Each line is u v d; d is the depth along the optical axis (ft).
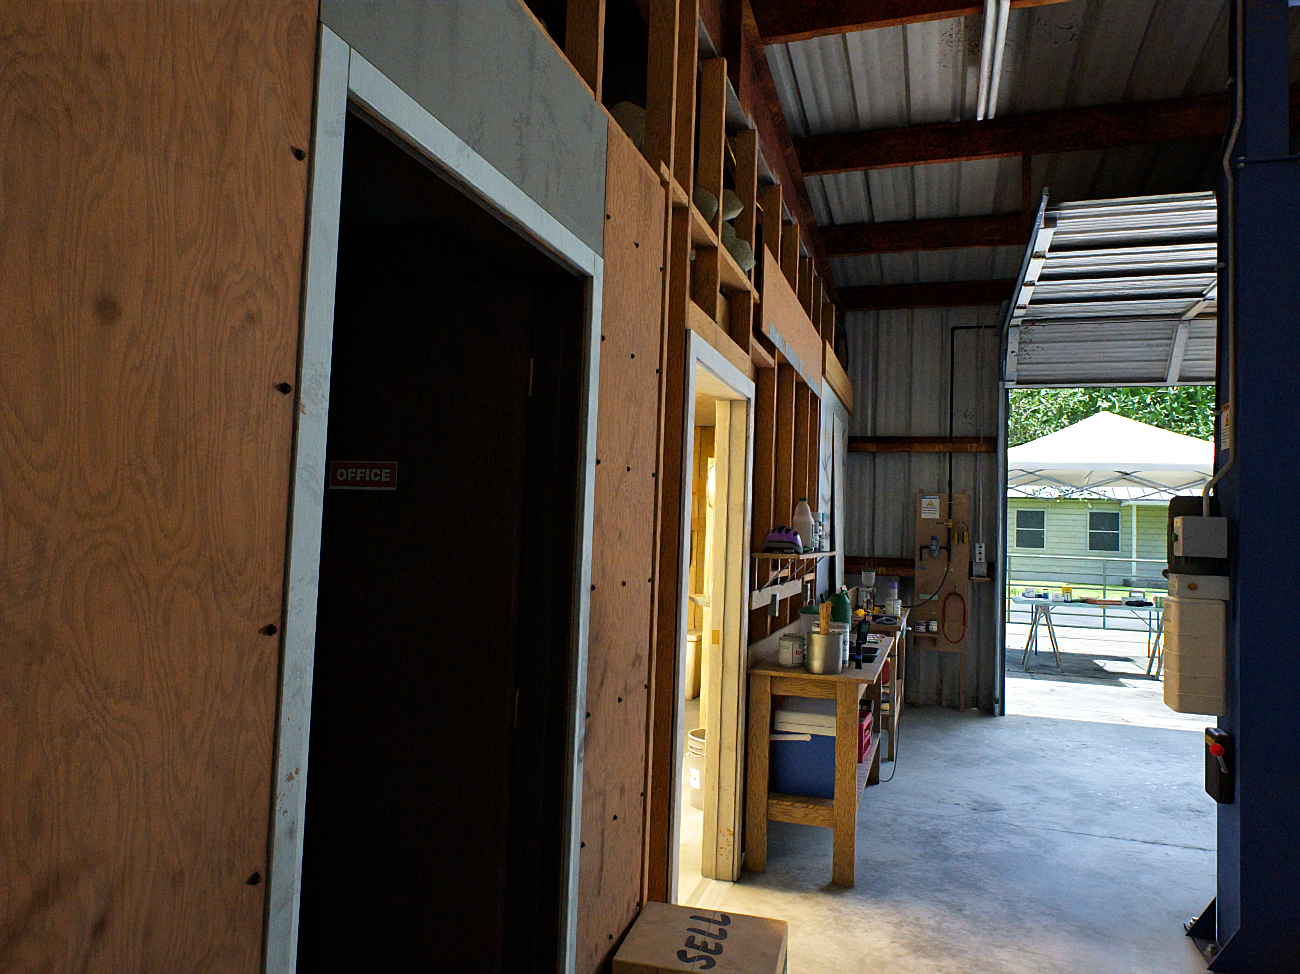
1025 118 16.347
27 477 2.587
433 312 6.965
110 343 2.838
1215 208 15.408
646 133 8.838
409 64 4.390
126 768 2.921
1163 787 17.437
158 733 3.039
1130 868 12.950
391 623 6.907
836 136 18.170
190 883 3.181
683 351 9.302
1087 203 15.470
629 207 7.489
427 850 6.659
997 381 25.295
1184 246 16.727
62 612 2.698
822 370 19.690
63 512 2.695
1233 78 10.713
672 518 9.215
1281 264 10.021
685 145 9.445
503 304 6.746
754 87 14.941
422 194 5.040
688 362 9.294
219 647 3.290
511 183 5.416
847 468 26.469
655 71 8.852
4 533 2.526
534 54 5.717
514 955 6.501
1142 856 13.474
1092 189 19.941
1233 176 10.405
